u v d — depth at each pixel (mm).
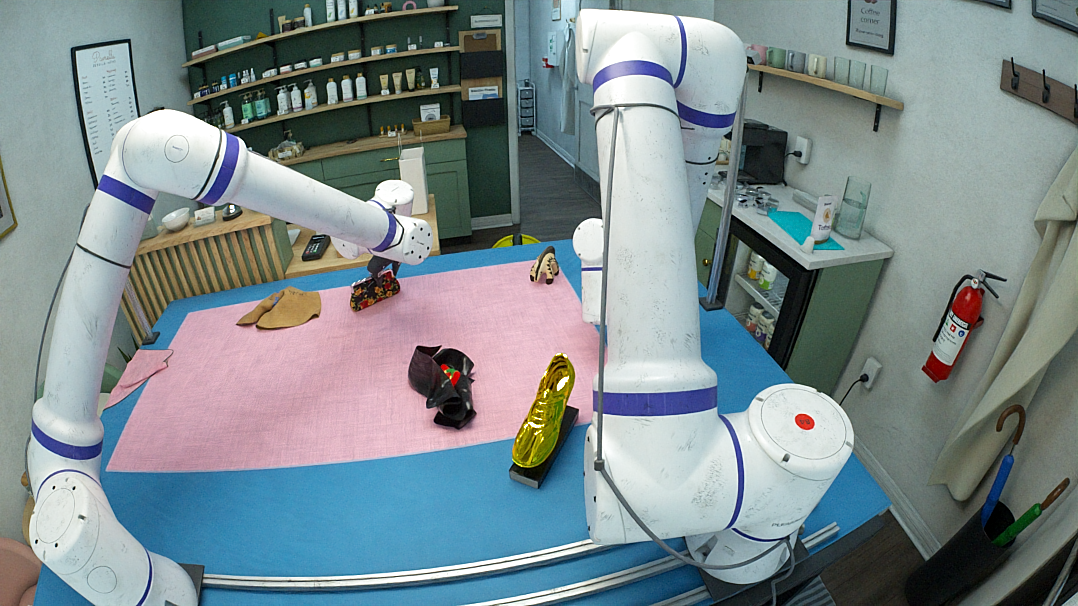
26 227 926
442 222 3217
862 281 1389
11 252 834
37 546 241
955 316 1004
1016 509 748
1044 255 675
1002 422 741
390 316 1256
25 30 623
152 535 589
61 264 1184
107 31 1269
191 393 951
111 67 1392
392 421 924
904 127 1171
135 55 1609
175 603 433
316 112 2826
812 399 531
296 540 659
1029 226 740
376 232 862
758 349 1110
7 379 765
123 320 1684
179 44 2109
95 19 1127
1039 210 664
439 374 958
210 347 1120
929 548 1112
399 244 919
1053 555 351
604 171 564
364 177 2884
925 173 1130
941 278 1138
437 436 893
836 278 1335
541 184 4562
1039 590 344
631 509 455
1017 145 720
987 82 760
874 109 1287
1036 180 679
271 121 2544
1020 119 680
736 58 563
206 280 1436
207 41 2250
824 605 1086
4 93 625
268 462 800
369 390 1002
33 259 982
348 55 2533
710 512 467
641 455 477
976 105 835
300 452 833
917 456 1260
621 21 547
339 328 1208
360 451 849
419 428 910
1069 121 493
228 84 2488
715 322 1216
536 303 1305
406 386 1017
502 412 953
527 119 6428
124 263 494
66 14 876
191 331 1186
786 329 1437
